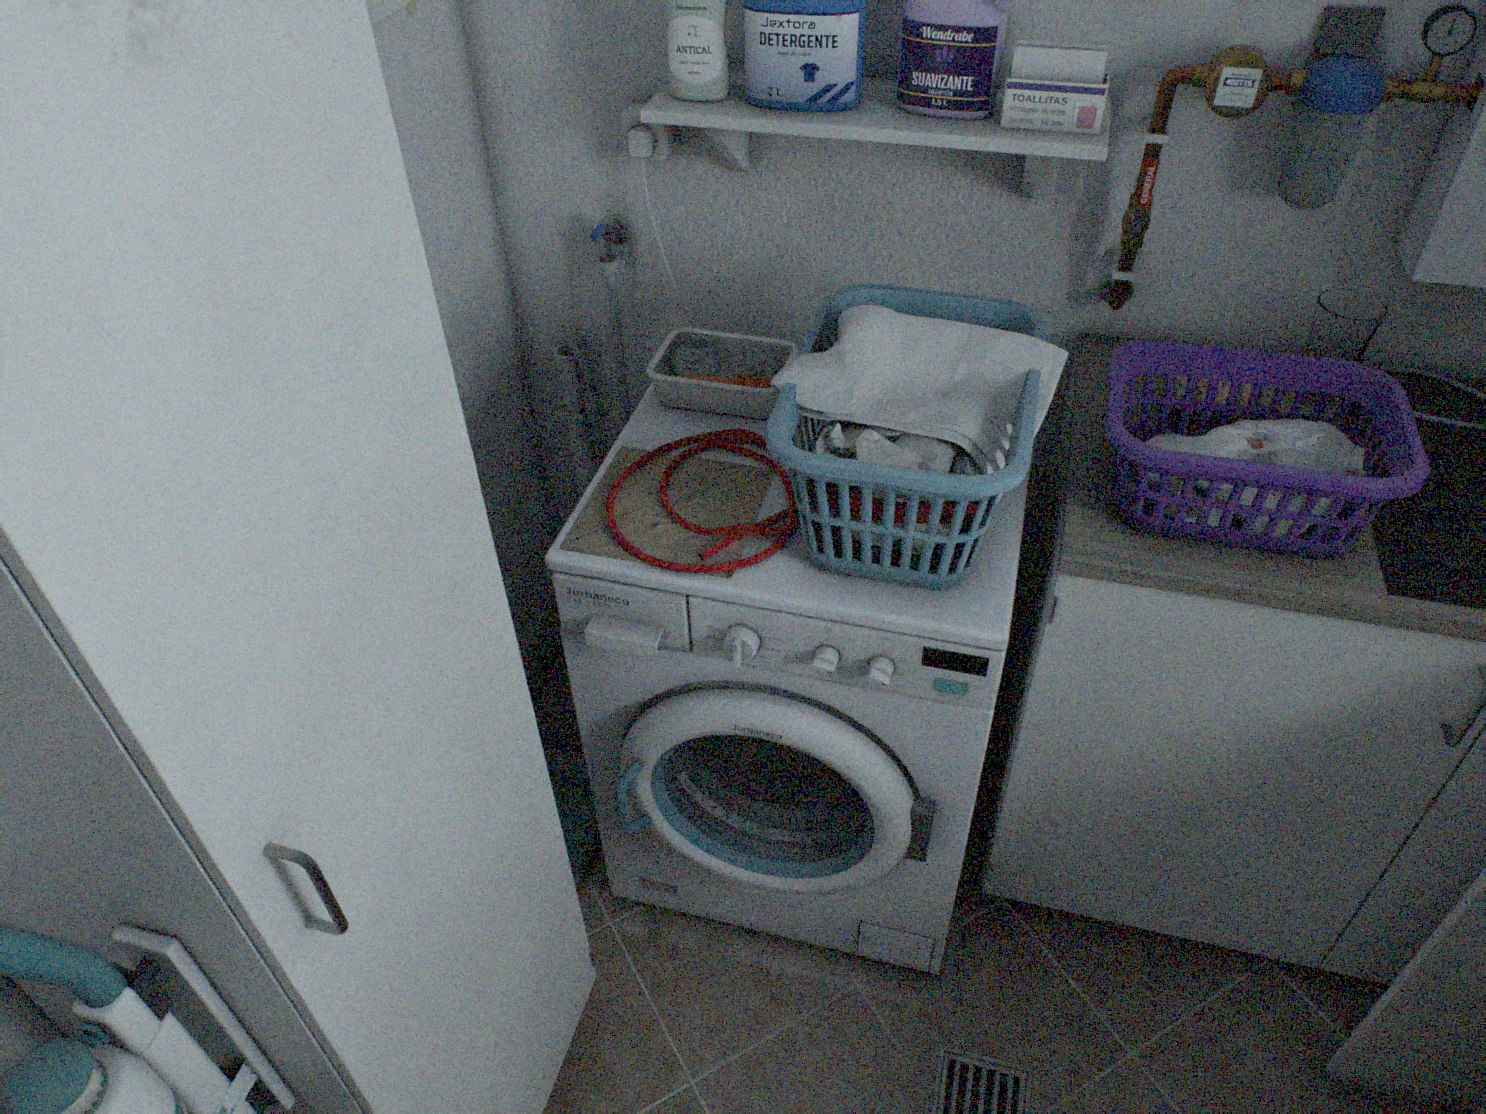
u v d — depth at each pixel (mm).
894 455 1226
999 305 1431
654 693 1515
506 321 1964
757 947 1879
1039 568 1734
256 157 695
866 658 1347
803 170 1666
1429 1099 1655
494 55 1678
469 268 1803
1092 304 1683
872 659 1341
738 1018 1786
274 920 853
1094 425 1525
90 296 589
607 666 1503
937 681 1333
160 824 749
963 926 1902
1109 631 1393
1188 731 1473
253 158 693
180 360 660
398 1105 1124
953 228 1663
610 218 1803
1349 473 1305
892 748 1454
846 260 1746
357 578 888
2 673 663
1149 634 1378
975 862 1997
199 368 677
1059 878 1772
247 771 789
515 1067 1453
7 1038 1131
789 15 1365
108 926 918
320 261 775
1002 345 1325
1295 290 1585
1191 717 1454
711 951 1875
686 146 1692
